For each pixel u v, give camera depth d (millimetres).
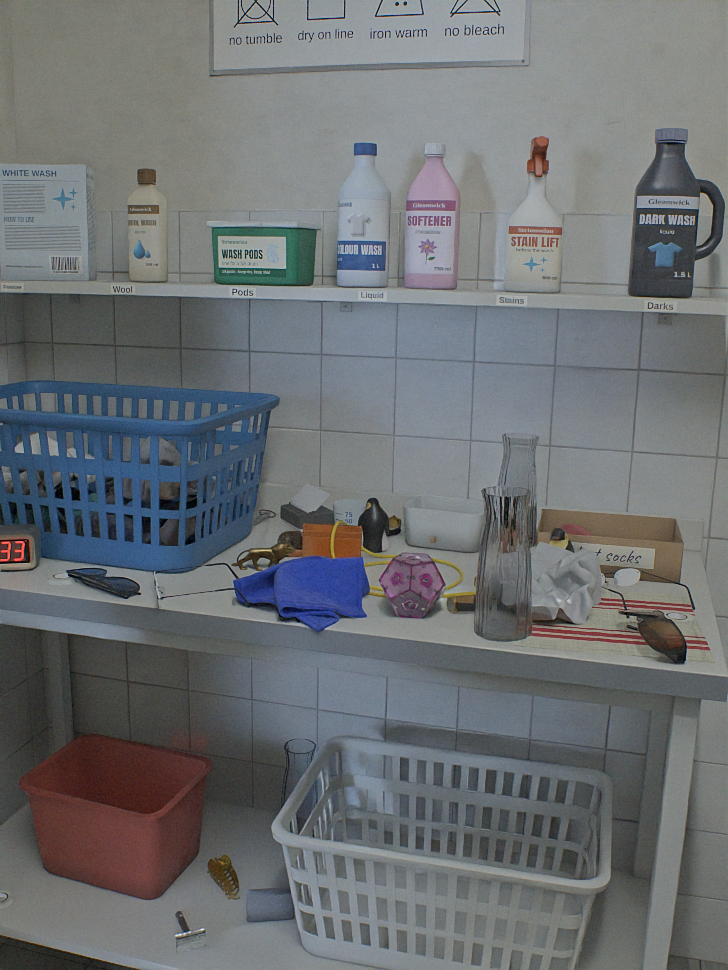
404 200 1813
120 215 1963
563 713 1939
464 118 1753
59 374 2078
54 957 1943
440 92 1754
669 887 1333
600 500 1829
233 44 1829
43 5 1918
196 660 2139
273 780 2153
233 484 1677
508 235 1614
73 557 1614
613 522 1746
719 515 1776
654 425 1773
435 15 1722
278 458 1985
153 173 1765
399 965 1616
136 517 1549
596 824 1752
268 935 1711
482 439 1864
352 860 1564
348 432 1935
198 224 1923
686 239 1541
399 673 1380
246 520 1768
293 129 1840
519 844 2027
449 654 1309
